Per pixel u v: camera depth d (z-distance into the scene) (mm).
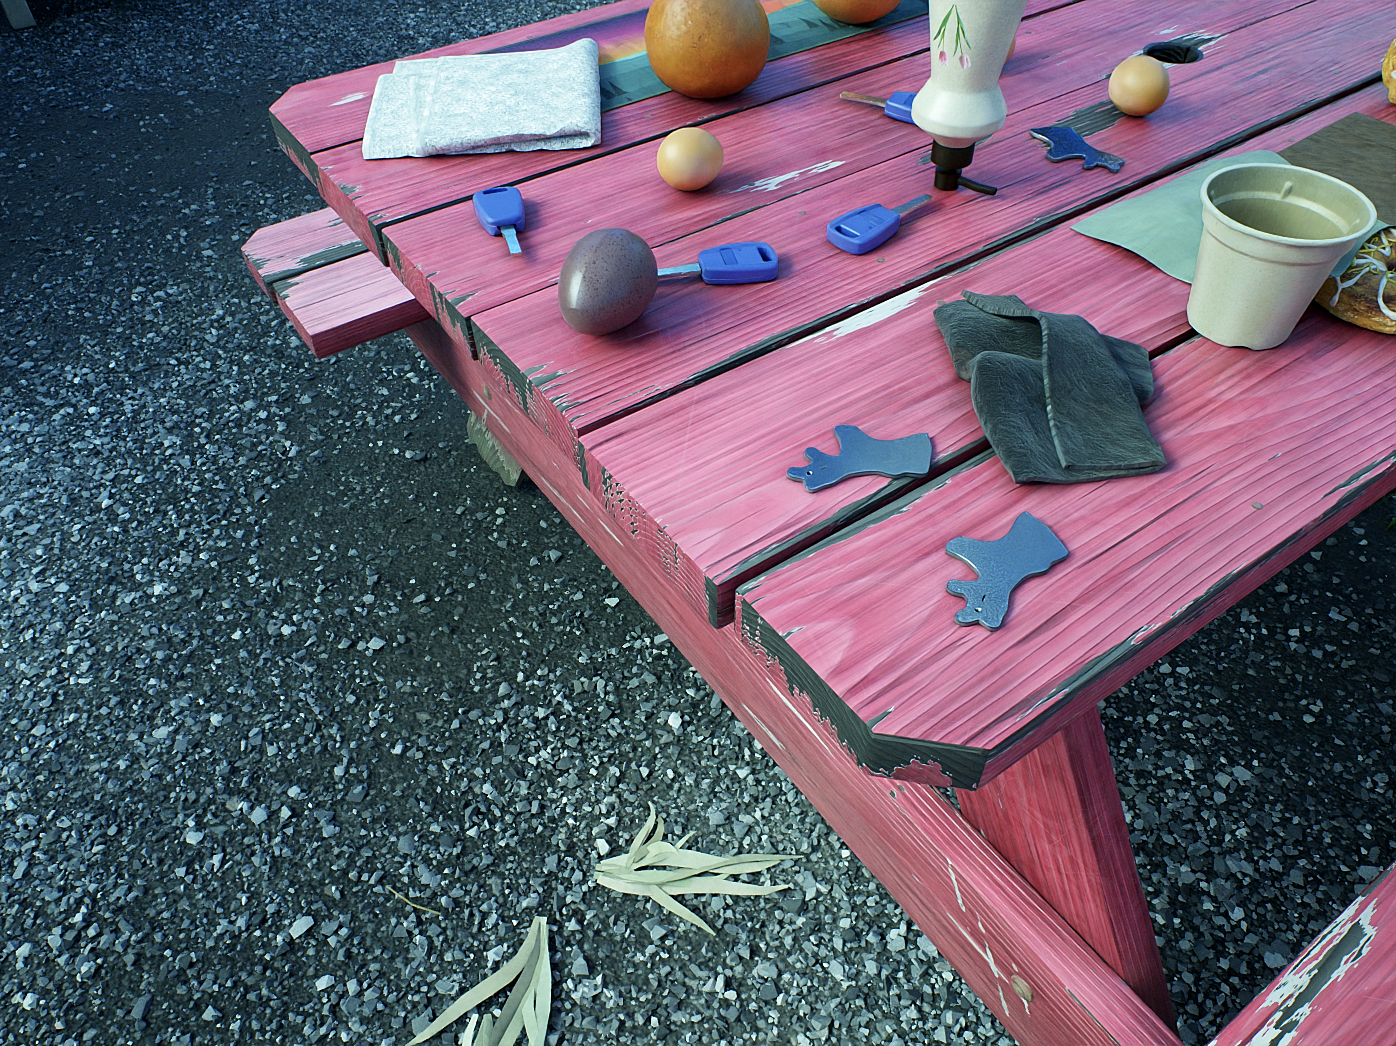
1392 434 585
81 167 2362
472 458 1645
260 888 1146
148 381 1797
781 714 958
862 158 827
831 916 1113
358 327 1272
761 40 869
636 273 630
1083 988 734
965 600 502
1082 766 692
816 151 837
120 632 1407
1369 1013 683
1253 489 556
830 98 907
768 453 581
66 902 1134
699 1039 1032
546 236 750
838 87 923
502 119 846
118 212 2214
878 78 935
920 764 463
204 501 1585
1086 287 694
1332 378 621
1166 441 584
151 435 1689
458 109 859
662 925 1113
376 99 899
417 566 1484
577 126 831
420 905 1132
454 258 730
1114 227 733
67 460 1655
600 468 580
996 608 495
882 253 726
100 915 1129
